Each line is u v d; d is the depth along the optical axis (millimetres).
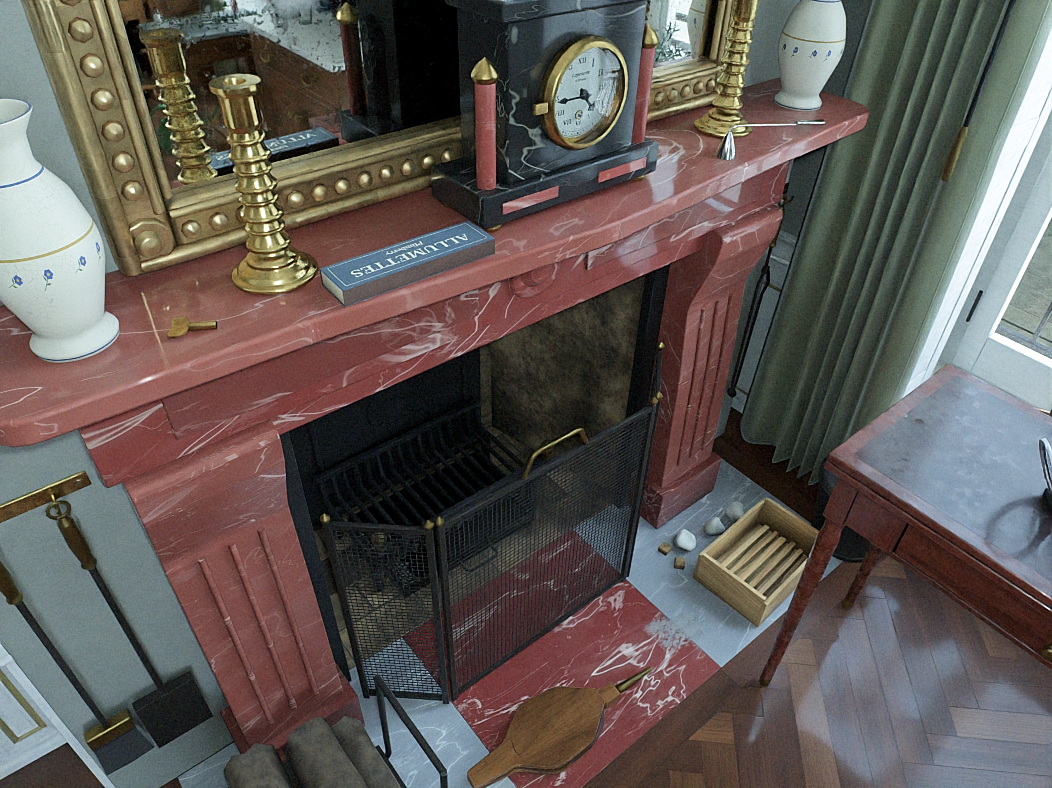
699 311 1751
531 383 2218
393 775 1443
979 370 2140
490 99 940
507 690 1756
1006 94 1451
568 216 1093
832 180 1795
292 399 1090
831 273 1969
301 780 1354
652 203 1132
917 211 1697
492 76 920
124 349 826
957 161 1541
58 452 1039
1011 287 1980
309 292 922
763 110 1466
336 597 1943
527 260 1019
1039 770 1624
